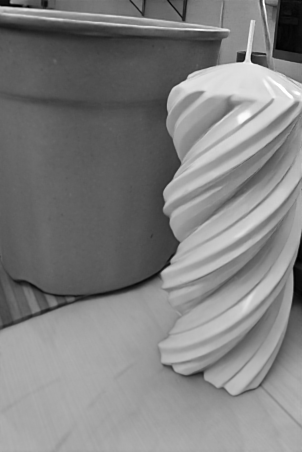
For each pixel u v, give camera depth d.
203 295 0.159
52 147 0.177
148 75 0.186
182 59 0.200
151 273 0.222
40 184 0.181
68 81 0.169
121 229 0.200
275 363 0.176
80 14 0.293
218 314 0.154
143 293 0.213
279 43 0.613
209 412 0.148
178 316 0.200
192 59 0.207
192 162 0.152
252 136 0.141
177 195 0.151
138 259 0.212
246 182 0.154
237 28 1.135
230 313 0.154
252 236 0.148
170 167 0.216
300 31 0.581
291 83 0.164
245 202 0.151
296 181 0.156
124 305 0.202
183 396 0.154
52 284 0.194
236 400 0.155
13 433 0.128
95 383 0.154
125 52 0.176
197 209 0.152
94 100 0.175
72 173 0.182
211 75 0.156
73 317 0.188
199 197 0.149
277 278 0.159
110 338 0.178
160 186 0.212
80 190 0.185
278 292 0.161
